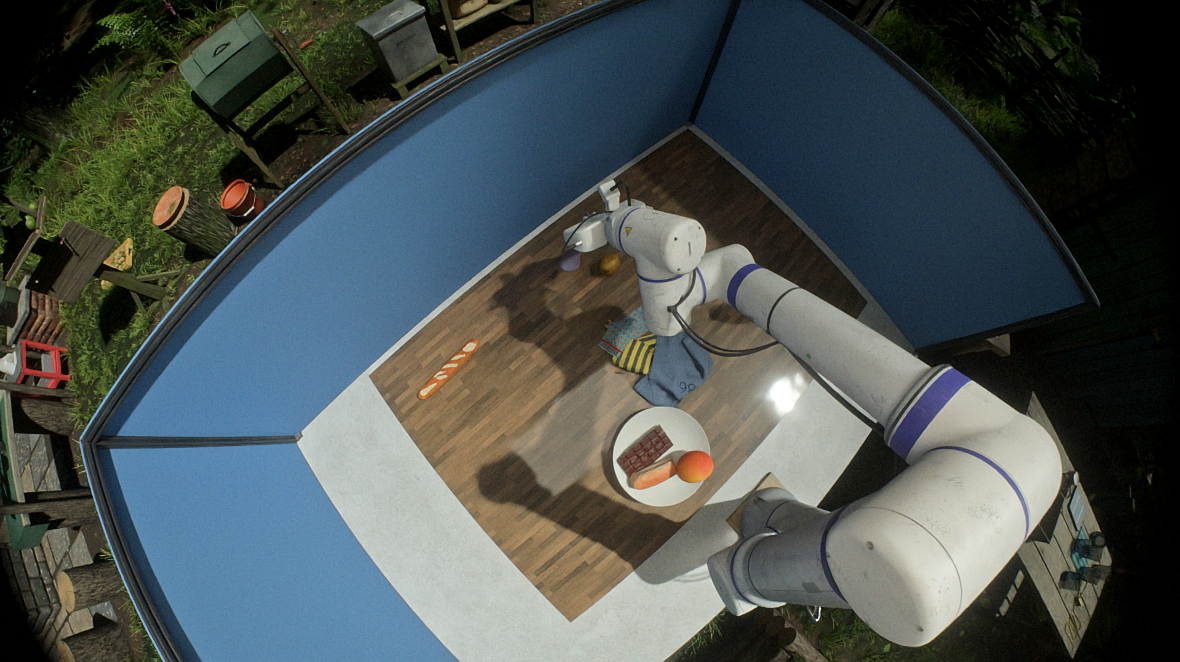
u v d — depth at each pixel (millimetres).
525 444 969
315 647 509
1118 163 777
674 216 567
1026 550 839
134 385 374
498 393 1002
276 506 708
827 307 459
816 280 1095
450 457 957
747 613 1476
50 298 1707
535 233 1123
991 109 2524
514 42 499
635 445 935
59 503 1112
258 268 481
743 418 987
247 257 449
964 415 252
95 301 1870
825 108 795
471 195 774
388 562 878
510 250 1108
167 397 465
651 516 923
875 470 1632
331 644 546
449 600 857
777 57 794
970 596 156
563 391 1005
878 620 208
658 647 827
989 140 2336
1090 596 724
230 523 551
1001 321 684
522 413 989
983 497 184
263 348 612
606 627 844
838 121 791
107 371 1722
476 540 903
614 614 854
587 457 962
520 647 826
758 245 1122
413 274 846
